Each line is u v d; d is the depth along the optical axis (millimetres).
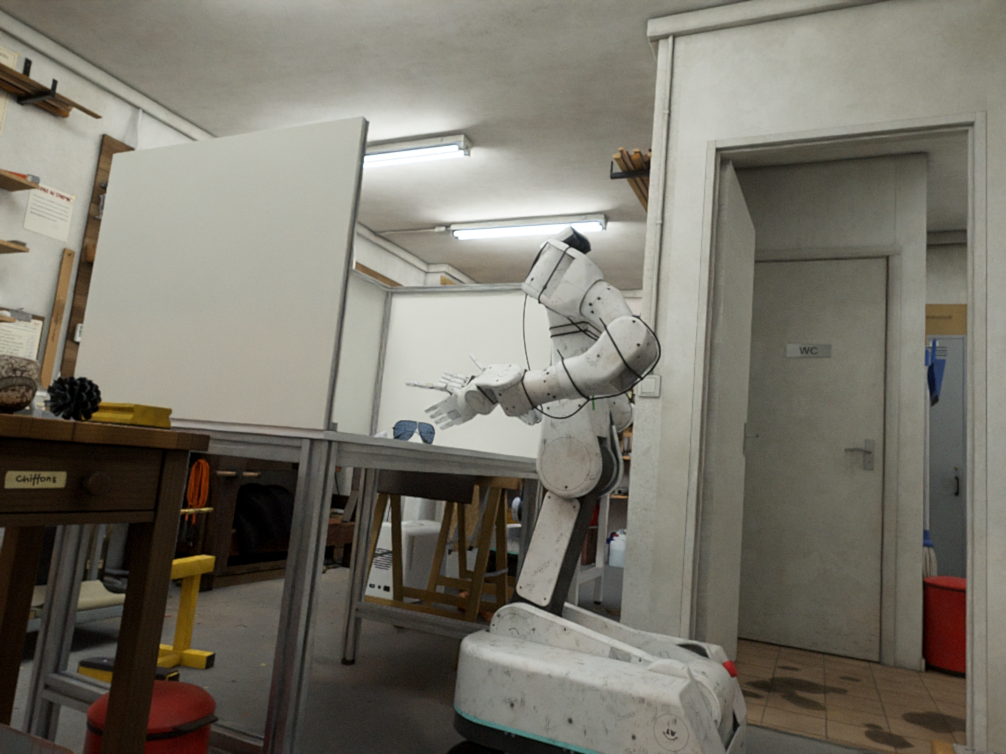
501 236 5560
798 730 2295
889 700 2741
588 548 6018
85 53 3418
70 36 3282
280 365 1382
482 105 3563
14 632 1128
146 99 3793
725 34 2677
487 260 6245
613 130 3695
